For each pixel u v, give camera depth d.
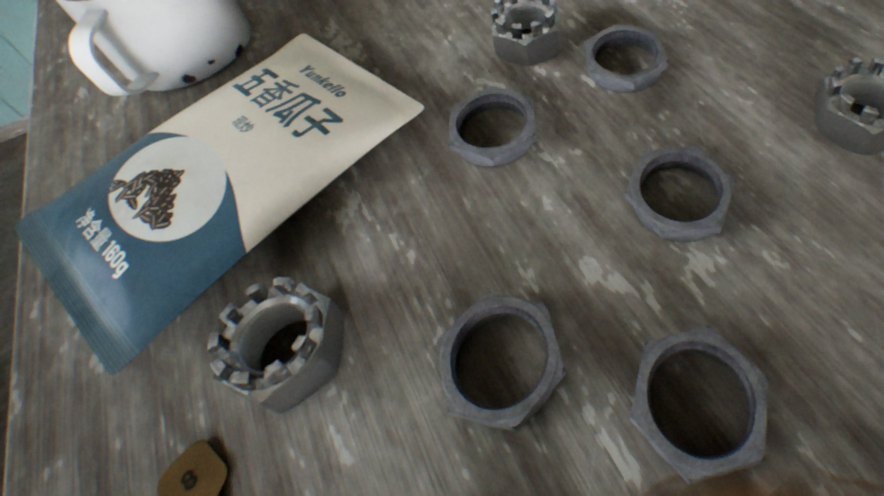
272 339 0.267
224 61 0.402
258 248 0.302
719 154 0.322
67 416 0.250
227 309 0.245
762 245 0.282
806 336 0.250
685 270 0.276
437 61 0.395
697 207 0.299
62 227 0.296
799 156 0.317
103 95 0.397
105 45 0.363
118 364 0.249
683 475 0.208
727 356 0.234
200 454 0.234
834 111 0.309
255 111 0.328
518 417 0.224
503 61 0.390
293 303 0.256
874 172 0.306
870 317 0.254
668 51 0.384
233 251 0.279
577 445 0.228
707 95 0.354
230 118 0.326
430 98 0.370
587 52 0.369
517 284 0.277
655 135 0.335
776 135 0.328
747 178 0.309
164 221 0.283
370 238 0.301
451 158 0.335
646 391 0.227
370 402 0.245
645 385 0.228
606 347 0.253
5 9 1.218
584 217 0.300
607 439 0.229
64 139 0.370
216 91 0.352
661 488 0.216
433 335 0.263
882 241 0.278
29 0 1.232
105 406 0.252
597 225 0.296
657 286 0.271
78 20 0.351
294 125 0.322
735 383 0.239
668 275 0.275
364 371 0.254
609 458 0.224
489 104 0.356
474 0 0.441
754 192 0.303
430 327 0.266
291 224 0.311
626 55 0.385
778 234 0.285
